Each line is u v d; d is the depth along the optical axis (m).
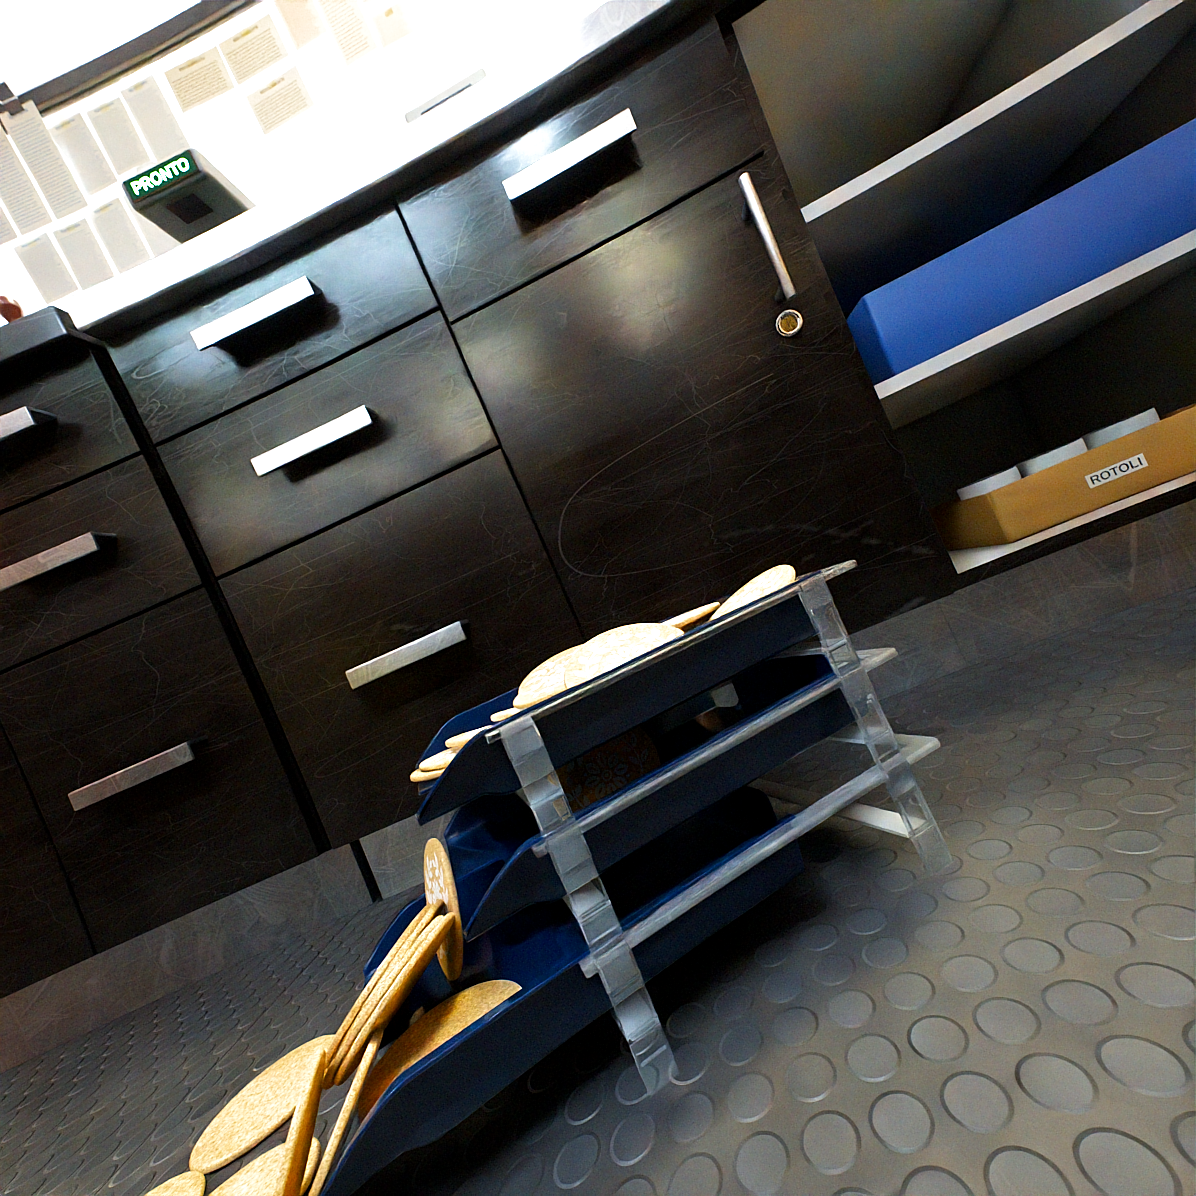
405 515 0.777
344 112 3.013
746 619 0.408
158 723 0.822
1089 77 0.748
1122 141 0.866
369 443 0.780
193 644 0.814
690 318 0.731
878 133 1.081
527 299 0.752
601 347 0.744
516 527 0.762
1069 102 0.780
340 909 0.866
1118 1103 0.248
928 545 0.708
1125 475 0.757
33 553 0.833
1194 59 0.772
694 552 0.738
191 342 0.802
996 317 0.749
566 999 0.341
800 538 0.724
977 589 0.760
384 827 0.792
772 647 0.419
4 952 0.850
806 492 0.721
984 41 0.997
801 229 0.733
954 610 0.764
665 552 0.742
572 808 0.492
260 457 0.760
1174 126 0.808
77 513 0.825
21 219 1.435
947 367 0.732
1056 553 0.750
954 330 0.754
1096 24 0.854
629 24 0.706
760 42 0.781
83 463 0.822
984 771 0.506
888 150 1.147
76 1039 0.901
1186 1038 0.262
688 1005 0.382
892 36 0.885
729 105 0.720
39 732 0.839
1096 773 0.447
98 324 0.791
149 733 0.824
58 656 0.834
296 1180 0.331
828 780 0.607
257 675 0.827
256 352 0.793
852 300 1.094
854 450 0.714
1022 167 0.891
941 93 1.064
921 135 1.154
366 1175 0.306
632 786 0.358
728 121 0.721
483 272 0.757
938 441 1.220
